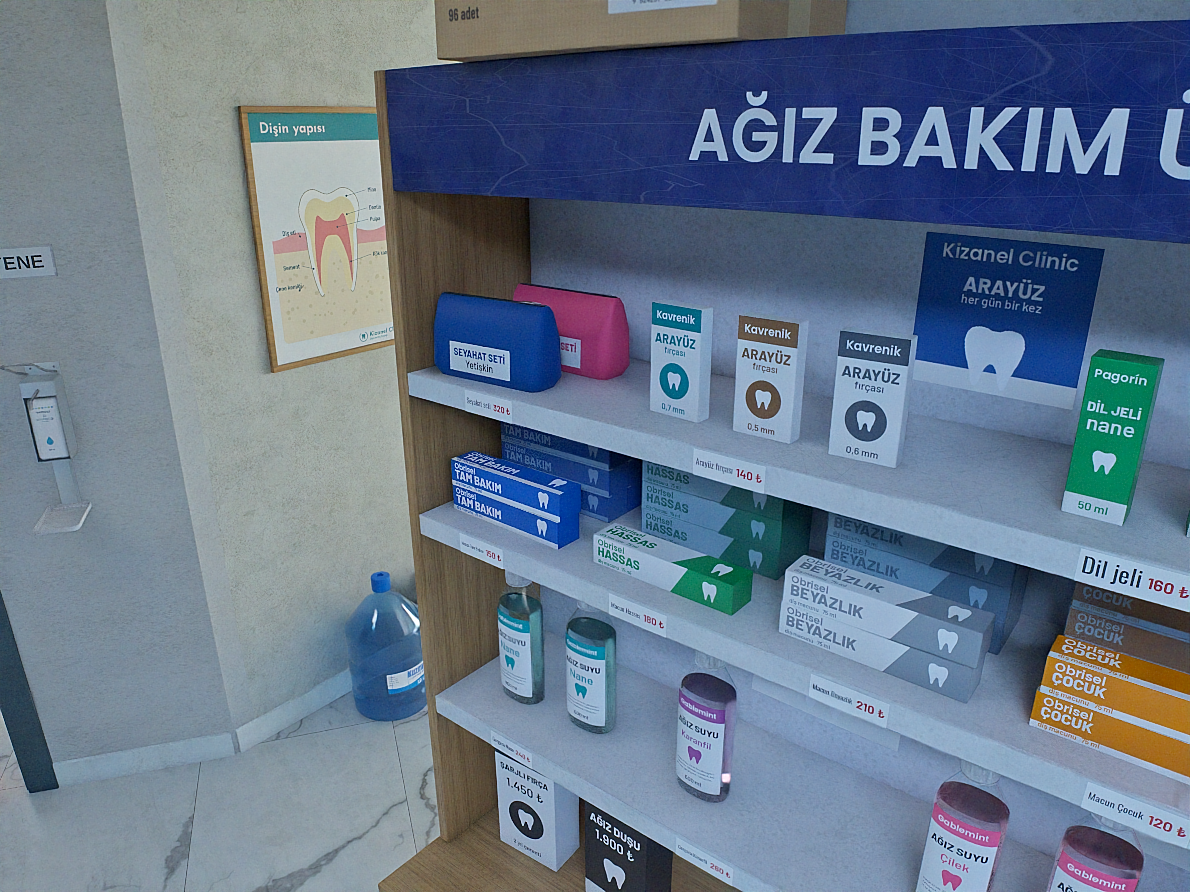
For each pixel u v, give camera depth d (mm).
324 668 2832
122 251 2064
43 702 2368
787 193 656
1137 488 684
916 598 750
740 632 830
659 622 872
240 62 2163
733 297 971
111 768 2490
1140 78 491
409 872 1233
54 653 2333
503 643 1155
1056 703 671
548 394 938
